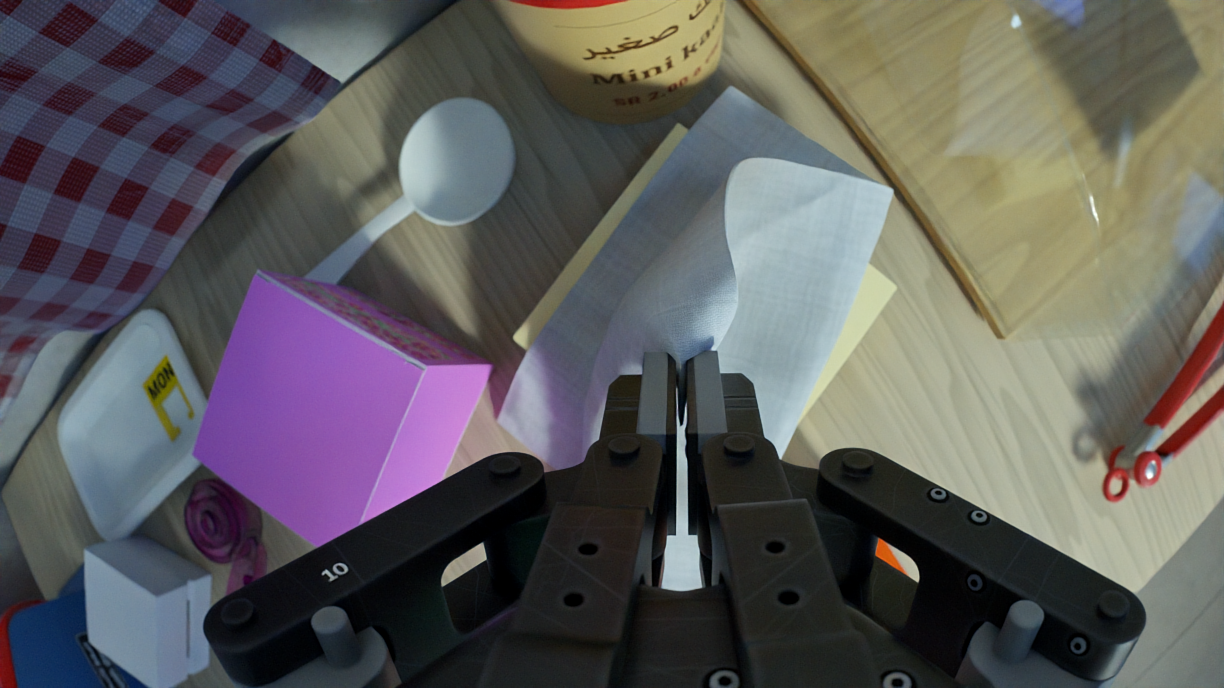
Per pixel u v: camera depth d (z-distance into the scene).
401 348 0.224
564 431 0.272
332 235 0.303
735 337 0.242
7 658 0.229
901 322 0.273
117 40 0.115
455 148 0.292
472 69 0.296
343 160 0.303
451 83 0.297
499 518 0.101
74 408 0.307
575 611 0.074
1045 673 0.069
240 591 0.082
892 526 0.092
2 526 0.393
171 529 0.316
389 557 0.090
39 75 0.107
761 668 0.061
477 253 0.295
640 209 0.256
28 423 0.330
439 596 0.096
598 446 0.115
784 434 0.240
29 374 0.295
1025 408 0.266
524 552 0.108
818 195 0.231
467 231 0.295
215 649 0.072
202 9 0.131
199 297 0.313
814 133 0.278
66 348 0.310
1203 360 0.232
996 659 0.073
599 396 0.215
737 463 0.108
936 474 0.271
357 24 0.276
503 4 0.190
